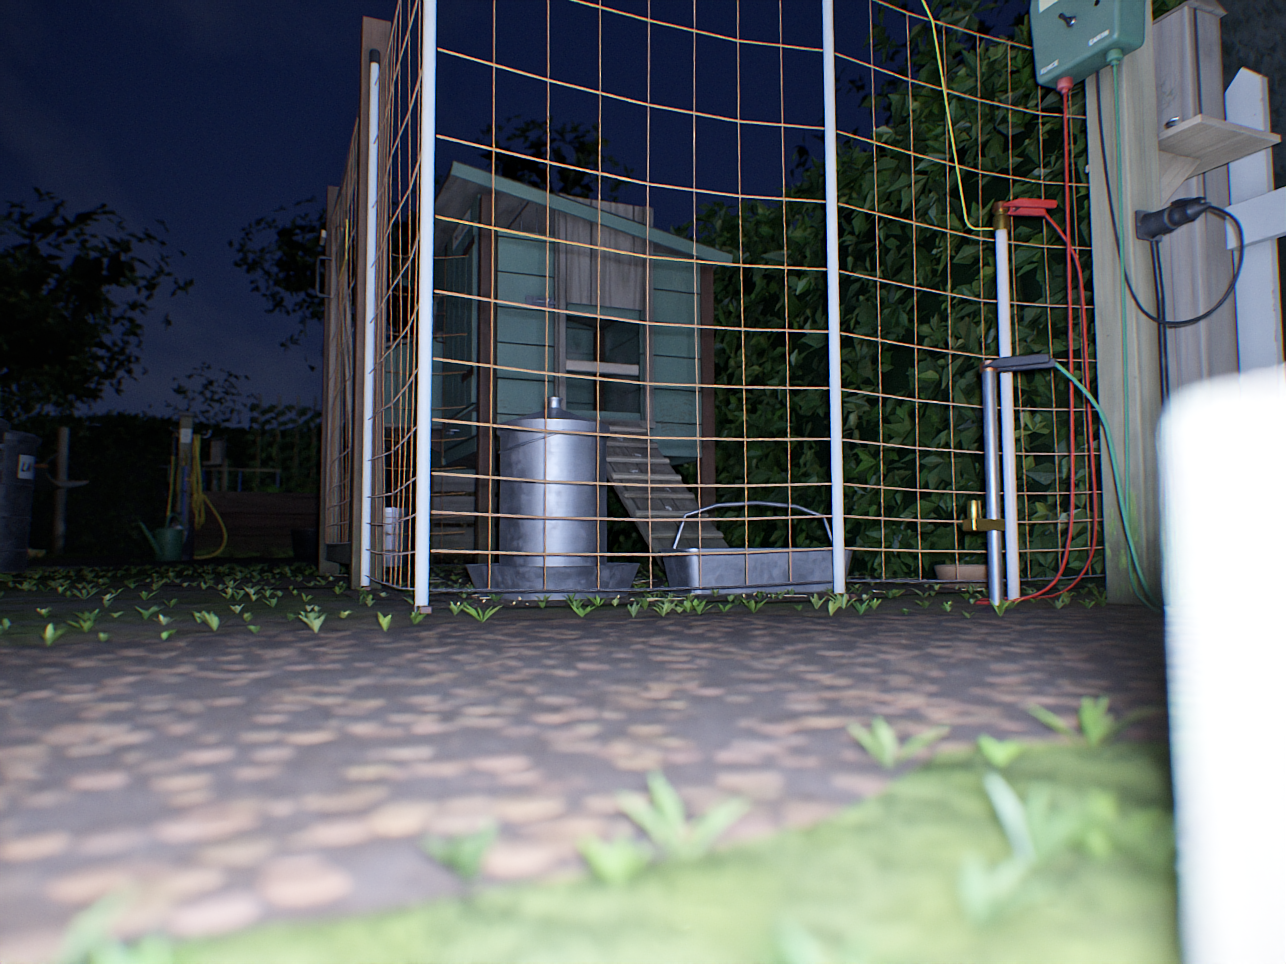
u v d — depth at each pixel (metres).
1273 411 0.110
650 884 0.245
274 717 0.490
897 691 0.568
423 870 0.258
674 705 0.522
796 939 0.187
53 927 0.220
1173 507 1.323
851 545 2.940
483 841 0.239
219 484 12.559
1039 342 2.132
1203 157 1.451
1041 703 0.523
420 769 0.375
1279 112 1.999
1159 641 0.849
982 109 2.625
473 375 3.101
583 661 0.721
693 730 0.451
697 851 0.271
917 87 2.896
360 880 0.251
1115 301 1.368
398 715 0.494
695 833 0.259
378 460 1.899
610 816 0.309
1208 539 0.116
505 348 3.088
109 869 0.260
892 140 2.703
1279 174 1.984
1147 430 1.331
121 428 12.094
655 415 3.289
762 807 0.318
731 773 0.366
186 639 0.905
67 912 0.229
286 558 7.038
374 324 1.915
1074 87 2.086
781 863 0.260
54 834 0.292
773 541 3.267
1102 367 1.386
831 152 1.548
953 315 2.474
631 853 0.272
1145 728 0.451
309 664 0.710
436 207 3.341
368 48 1.951
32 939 0.214
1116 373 1.363
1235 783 0.113
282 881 0.250
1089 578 2.102
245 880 0.251
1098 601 1.302
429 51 1.287
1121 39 1.315
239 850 0.276
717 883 0.245
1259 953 0.109
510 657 0.749
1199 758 0.117
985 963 0.199
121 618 1.176
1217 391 1.675
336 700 0.543
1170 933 0.214
